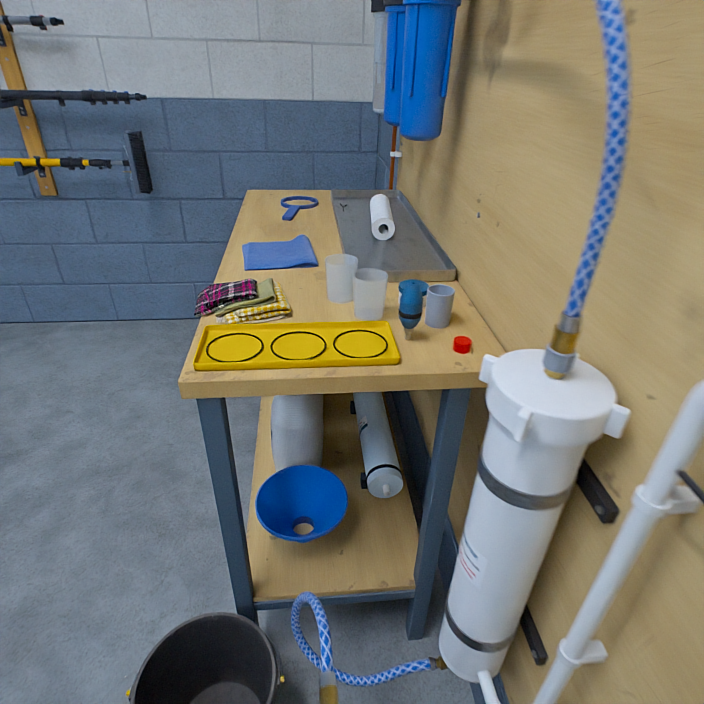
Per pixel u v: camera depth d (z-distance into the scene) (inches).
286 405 49.91
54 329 102.39
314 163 92.77
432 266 46.20
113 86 82.74
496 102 34.18
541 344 28.69
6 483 66.49
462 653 31.12
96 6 76.70
